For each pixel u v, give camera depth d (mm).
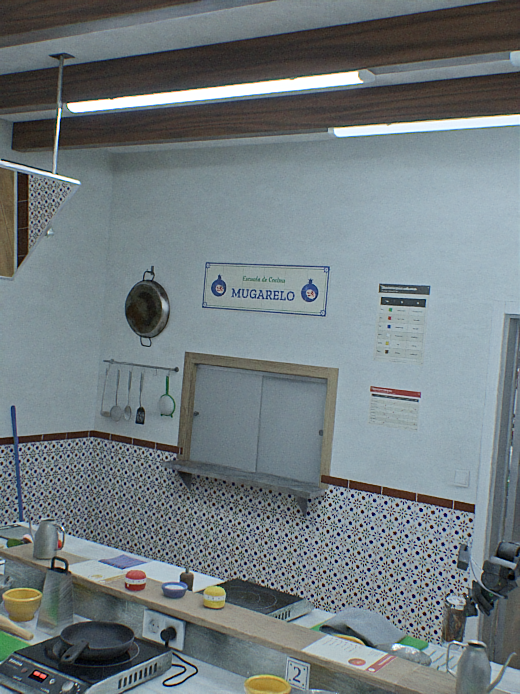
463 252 4296
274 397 4985
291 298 4858
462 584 4251
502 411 4187
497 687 2458
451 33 2728
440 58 2749
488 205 4230
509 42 2621
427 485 4374
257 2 2393
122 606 2642
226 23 3040
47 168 5226
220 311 5153
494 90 3363
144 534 5443
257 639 2324
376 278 4567
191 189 5304
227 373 5153
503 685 2476
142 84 3474
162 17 2576
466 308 4280
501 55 2671
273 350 4929
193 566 5213
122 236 5626
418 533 4388
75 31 2775
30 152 5110
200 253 5252
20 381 5188
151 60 3449
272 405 4992
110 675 2166
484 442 4192
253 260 5025
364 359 4595
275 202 4947
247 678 2372
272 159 4966
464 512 4253
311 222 4805
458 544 4267
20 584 2907
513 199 4160
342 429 4661
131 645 2370
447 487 4313
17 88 3907
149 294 5393
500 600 4358
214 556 5124
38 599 2667
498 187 4204
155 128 4362
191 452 5295
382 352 4532
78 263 5498
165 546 5342
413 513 4406
